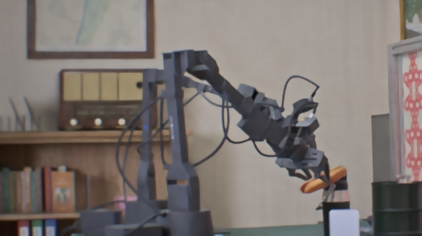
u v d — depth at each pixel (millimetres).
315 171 2412
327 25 4774
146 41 4443
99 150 4335
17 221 4112
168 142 4447
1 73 4224
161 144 2213
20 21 4265
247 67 4624
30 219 4093
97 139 4046
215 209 4534
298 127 2450
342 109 4778
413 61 3314
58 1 4322
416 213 2174
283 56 4688
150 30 4448
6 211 4042
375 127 4498
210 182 4533
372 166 4546
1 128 3990
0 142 3903
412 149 3328
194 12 4548
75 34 4342
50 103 4295
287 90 4686
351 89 4800
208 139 4540
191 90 4525
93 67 4372
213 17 4579
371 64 4844
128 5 4433
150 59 4465
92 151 4324
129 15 4433
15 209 4054
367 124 4820
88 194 4135
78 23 4349
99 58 4362
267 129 2332
